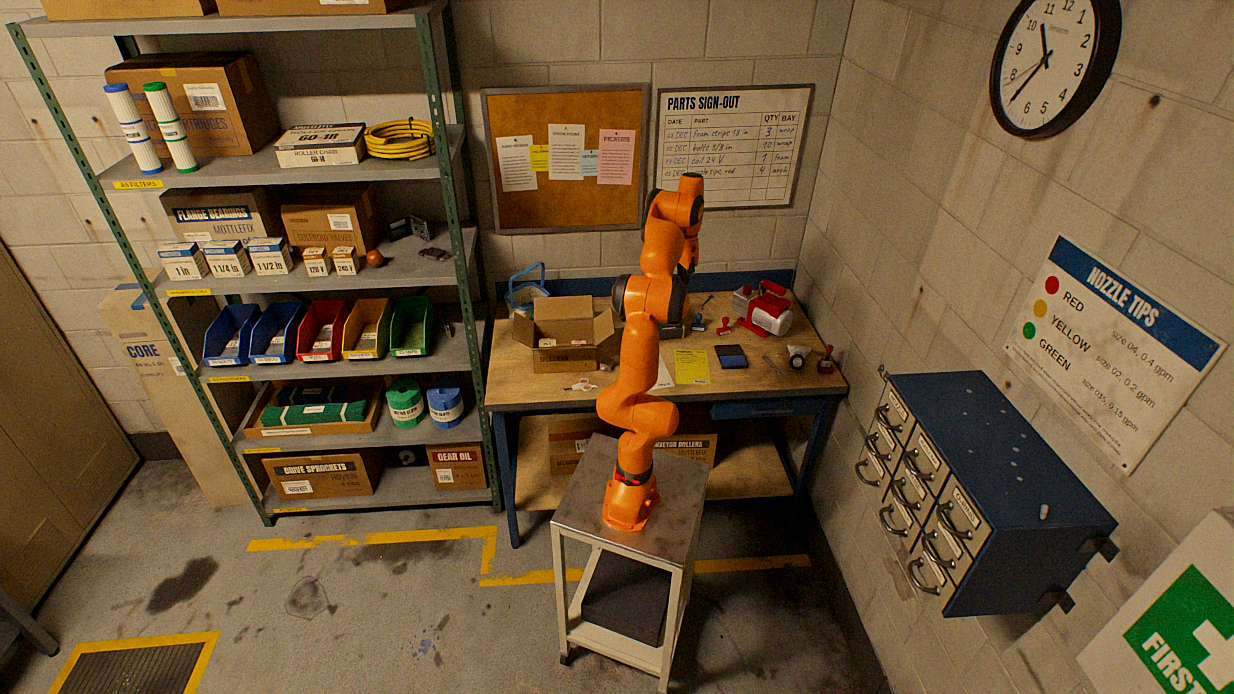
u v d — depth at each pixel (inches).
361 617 98.75
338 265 84.50
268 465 106.07
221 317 96.93
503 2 81.24
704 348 96.01
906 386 58.86
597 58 86.01
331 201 85.82
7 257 96.42
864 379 84.99
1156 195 42.21
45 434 102.08
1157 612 37.91
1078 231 48.68
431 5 70.25
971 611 52.43
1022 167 54.31
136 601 101.55
